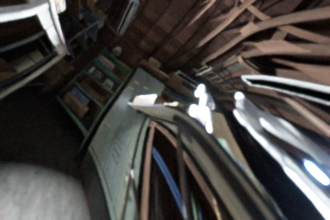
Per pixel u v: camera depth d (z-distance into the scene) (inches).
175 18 116.84
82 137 50.64
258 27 53.48
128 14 85.33
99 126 47.85
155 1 119.79
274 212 12.65
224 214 25.06
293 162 19.97
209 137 13.15
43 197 30.99
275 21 49.36
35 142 34.23
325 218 100.06
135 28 134.98
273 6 78.63
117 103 63.19
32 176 30.78
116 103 62.87
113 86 86.02
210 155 13.96
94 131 49.87
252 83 55.06
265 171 93.30
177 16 115.67
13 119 34.38
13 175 28.92
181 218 46.53
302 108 52.21
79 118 47.88
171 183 46.84
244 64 63.86
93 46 110.28
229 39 100.22
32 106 40.80
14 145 31.22
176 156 63.68
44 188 31.60
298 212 89.41
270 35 84.04
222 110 111.71
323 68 57.97
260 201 12.62
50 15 24.25
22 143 32.31
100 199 40.49
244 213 18.71
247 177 12.92
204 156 19.67
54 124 42.22
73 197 36.28
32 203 29.41
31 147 33.05
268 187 89.00
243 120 23.24
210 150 14.29
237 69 79.89
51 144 37.01
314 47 50.81
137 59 124.75
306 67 59.76
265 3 78.49
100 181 41.45
